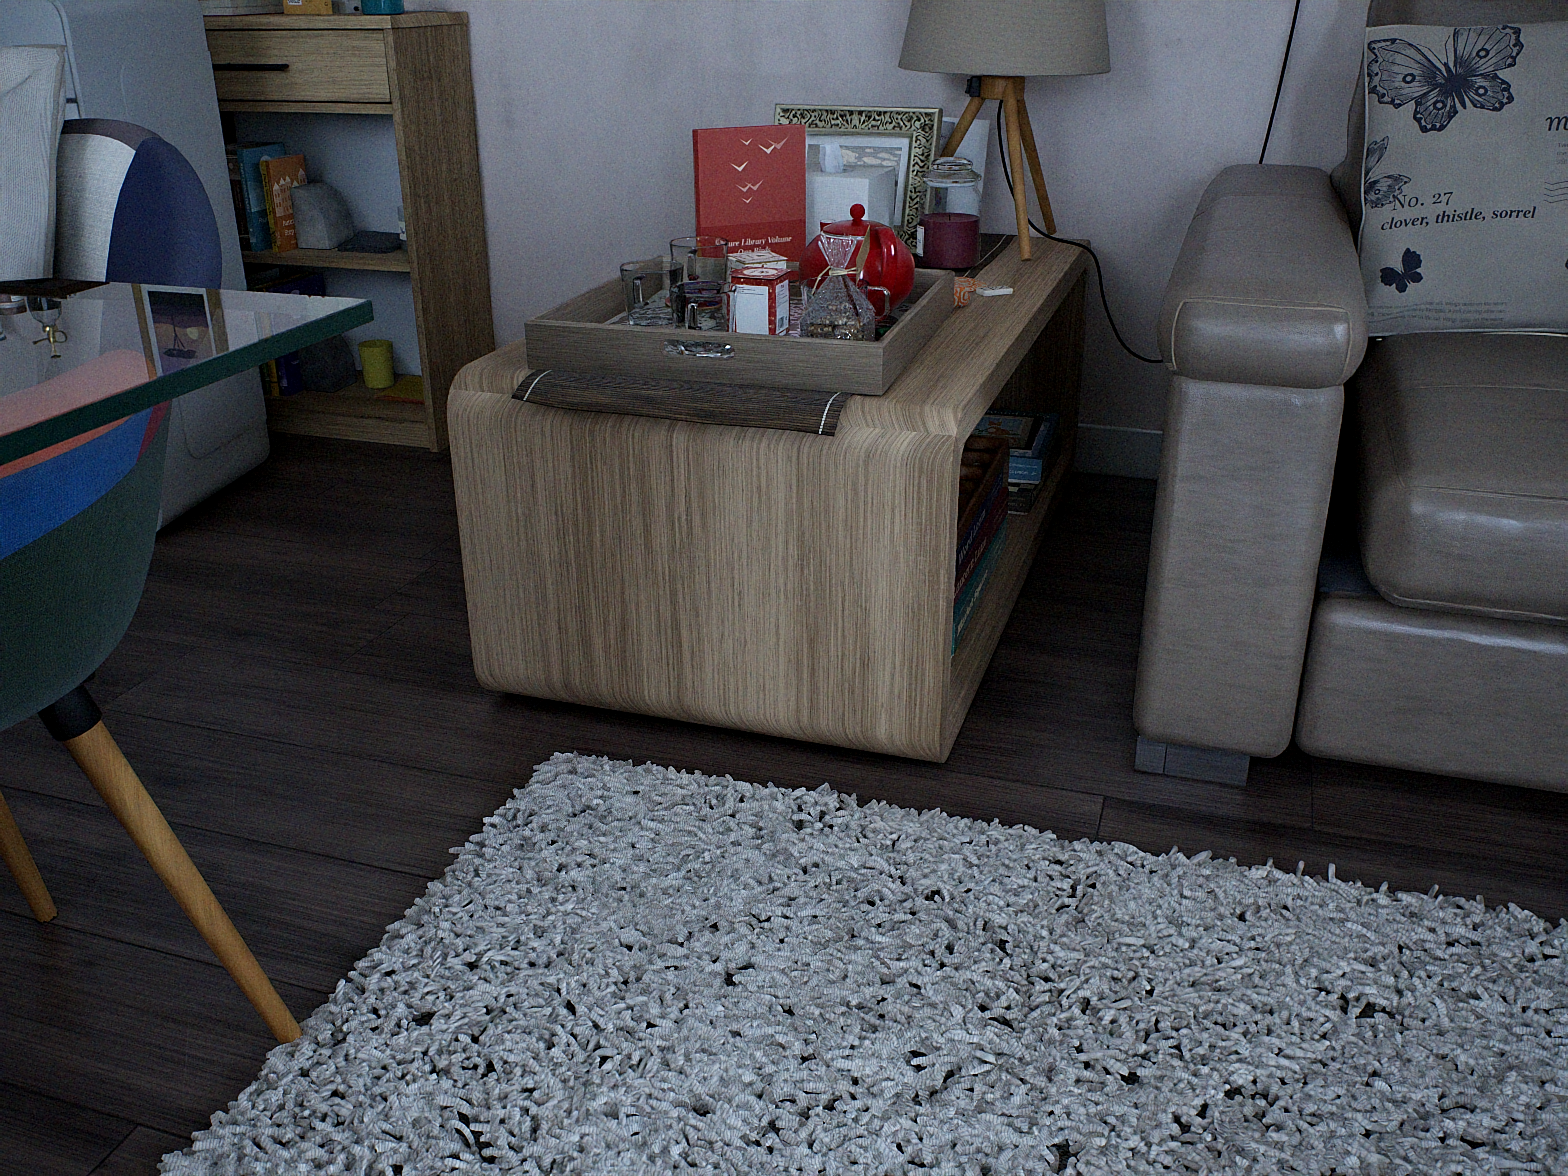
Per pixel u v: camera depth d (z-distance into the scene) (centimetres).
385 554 231.1
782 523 156.8
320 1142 112.1
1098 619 206.3
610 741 174.6
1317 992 127.6
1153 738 162.9
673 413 154.2
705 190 200.6
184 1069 122.3
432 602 213.4
